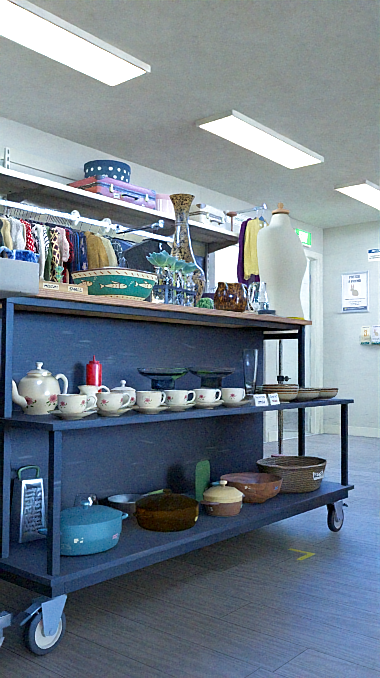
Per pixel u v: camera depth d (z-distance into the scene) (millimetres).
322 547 2723
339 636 1826
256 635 1830
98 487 2395
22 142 4300
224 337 3022
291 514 2586
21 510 1990
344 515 3311
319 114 4112
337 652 1724
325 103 3939
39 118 4205
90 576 1768
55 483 1684
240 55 3337
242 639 1802
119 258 4051
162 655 1700
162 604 2063
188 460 2798
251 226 5247
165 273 2947
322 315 7428
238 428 3090
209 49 3275
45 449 2213
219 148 4765
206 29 3081
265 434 6479
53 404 1983
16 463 2122
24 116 4173
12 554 1858
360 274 7185
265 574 2366
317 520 3200
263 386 2682
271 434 6539
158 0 2838
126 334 2527
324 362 7437
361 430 7098
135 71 3449
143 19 2995
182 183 5571
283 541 2813
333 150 4795
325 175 5423
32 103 3965
